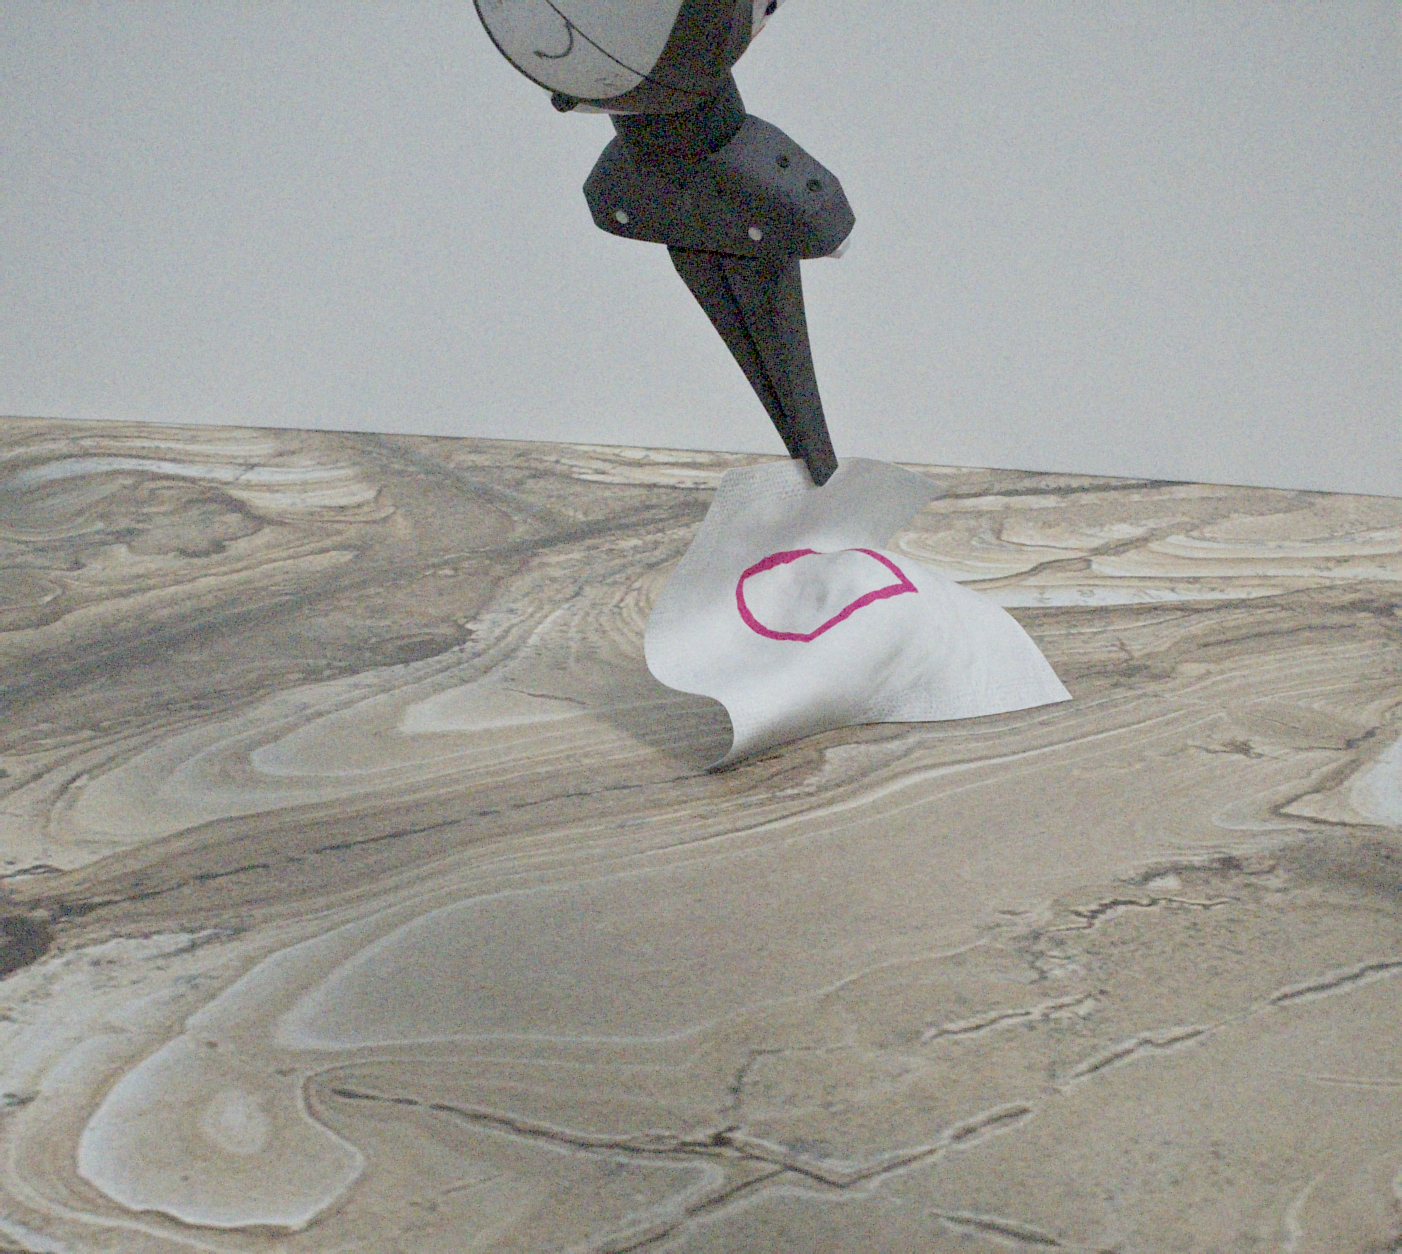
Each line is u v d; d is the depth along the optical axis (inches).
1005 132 53.92
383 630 43.57
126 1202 24.42
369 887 32.57
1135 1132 26.48
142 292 58.42
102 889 32.16
